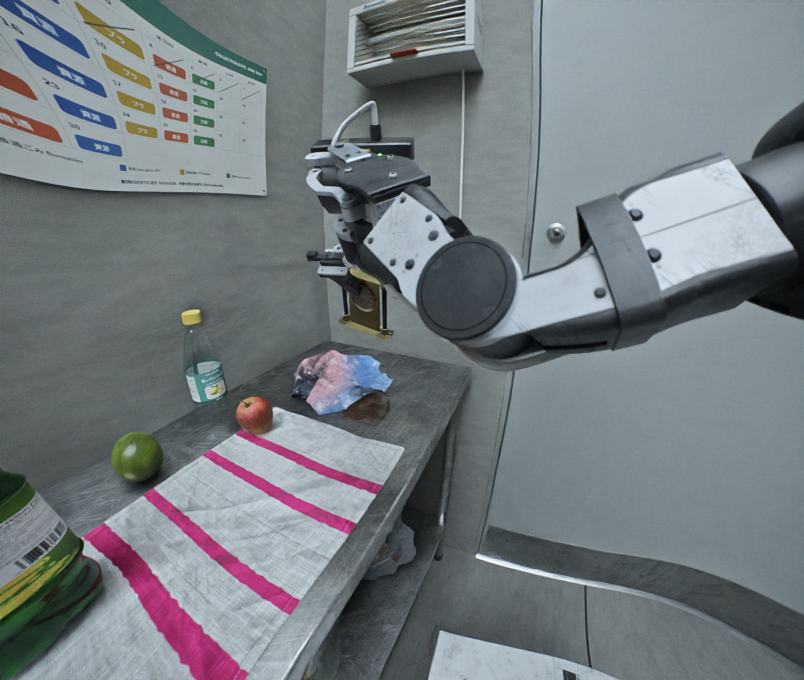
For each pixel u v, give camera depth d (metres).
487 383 0.771
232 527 0.296
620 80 0.448
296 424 0.500
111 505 0.288
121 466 0.295
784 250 0.083
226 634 0.191
